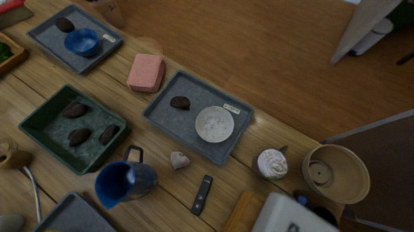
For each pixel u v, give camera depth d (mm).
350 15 1877
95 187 419
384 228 818
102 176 441
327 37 1775
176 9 1972
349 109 1478
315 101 1512
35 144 636
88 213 547
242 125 640
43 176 594
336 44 1739
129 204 556
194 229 527
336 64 1651
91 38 792
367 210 891
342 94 1532
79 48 782
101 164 591
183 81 722
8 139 645
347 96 1524
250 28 1846
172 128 645
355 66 1637
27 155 602
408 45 1710
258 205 406
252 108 640
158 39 1812
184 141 617
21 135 650
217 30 1845
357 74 1605
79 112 648
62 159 545
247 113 662
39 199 569
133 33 1847
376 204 839
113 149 603
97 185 426
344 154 523
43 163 610
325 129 1416
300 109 1487
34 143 637
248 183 572
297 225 311
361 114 1459
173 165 564
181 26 1875
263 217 352
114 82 729
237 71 1646
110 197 445
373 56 1674
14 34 833
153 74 675
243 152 610
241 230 389
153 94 705
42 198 569
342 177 542
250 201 410
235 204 548
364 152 865
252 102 1521
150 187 521
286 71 1635
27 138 645
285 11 1926
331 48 1722
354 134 908
